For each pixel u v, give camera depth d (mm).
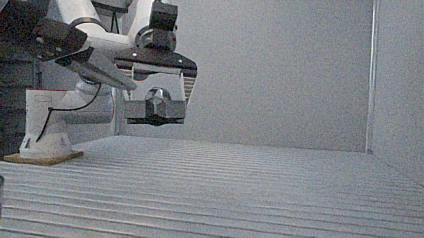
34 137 913
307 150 1326
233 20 1431
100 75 403
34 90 910
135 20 617
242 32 1424
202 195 683
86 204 600
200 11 1462
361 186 805
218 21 1446
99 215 550
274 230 517
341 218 580
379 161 1146
